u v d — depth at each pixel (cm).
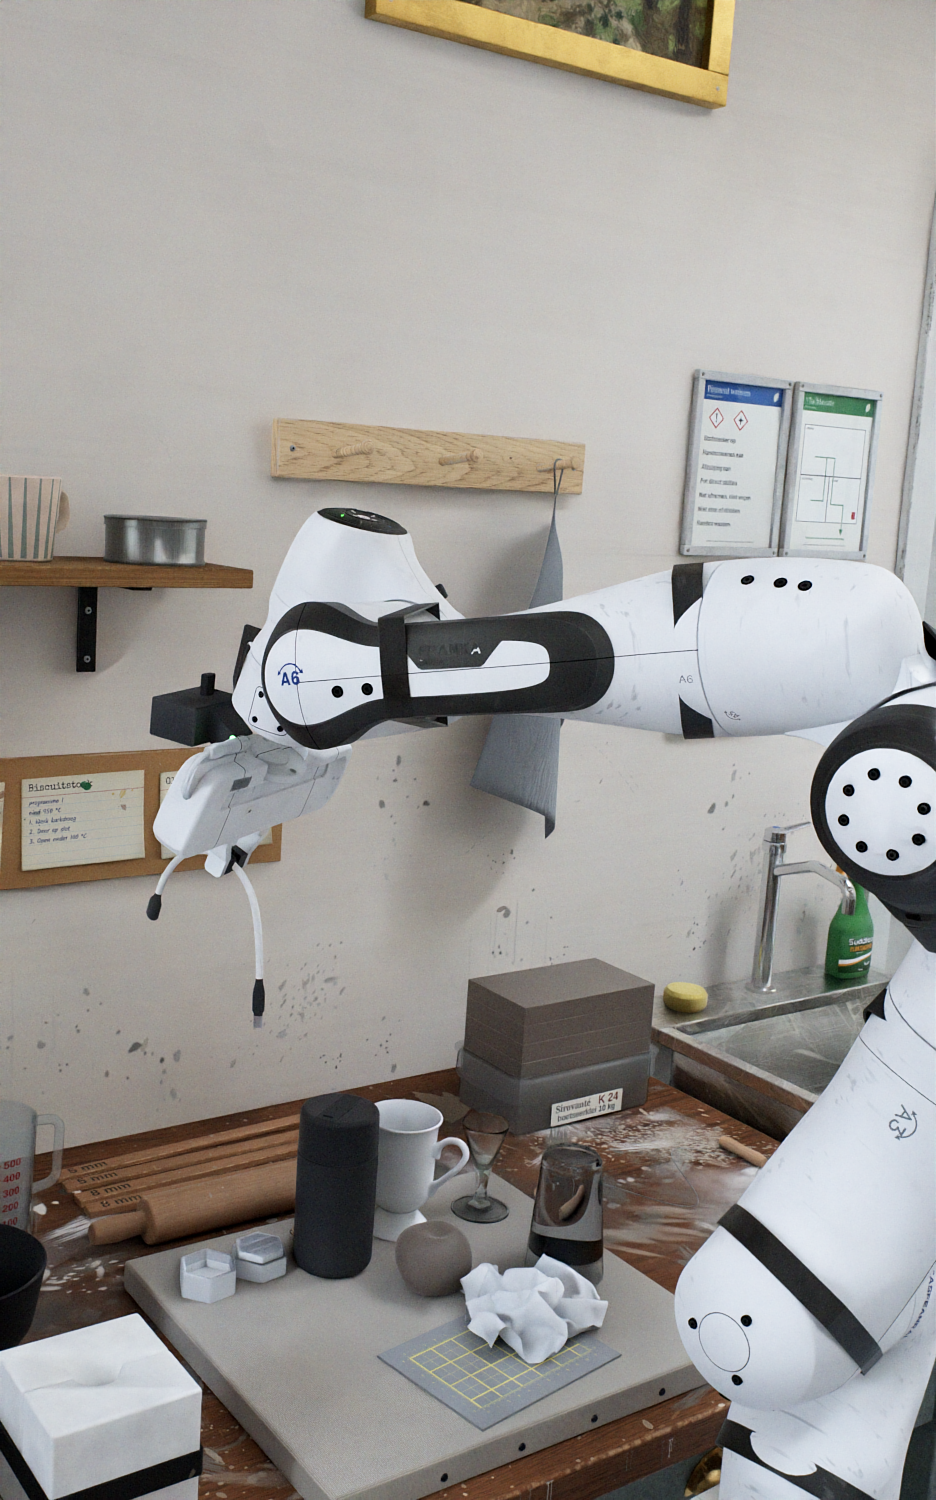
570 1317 138.2
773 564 88.4
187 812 110.7
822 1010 233.8
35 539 150.2
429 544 192.5
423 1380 128.9
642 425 209.4
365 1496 115.2
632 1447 127.1
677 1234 163.9
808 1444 92.2
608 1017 192.4
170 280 167.4
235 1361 130.6
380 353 184.0
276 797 119.1
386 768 194.4
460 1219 158.3
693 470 214.6
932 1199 84.2
